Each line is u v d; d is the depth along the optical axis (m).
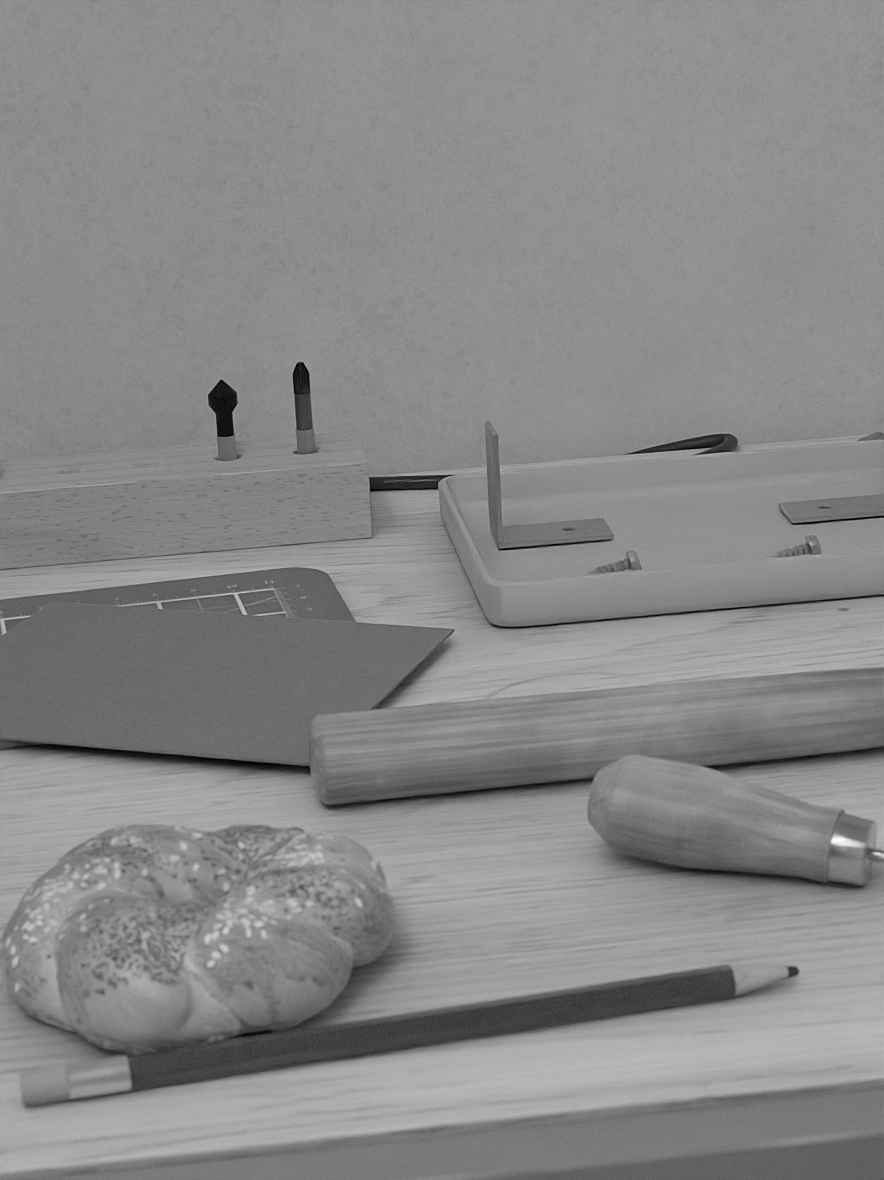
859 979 0.629
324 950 0.616
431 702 0.815
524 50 1.027
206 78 1.016
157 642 0.865
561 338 1.062
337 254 1.041
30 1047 0.619
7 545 0.960
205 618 0.885
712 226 1.056
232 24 1.011
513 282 1.053
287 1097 0.591
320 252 1.040
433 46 1.022
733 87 1.041
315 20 1.014
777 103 1.045
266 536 0.971
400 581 0.927
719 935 0.655
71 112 1.013
